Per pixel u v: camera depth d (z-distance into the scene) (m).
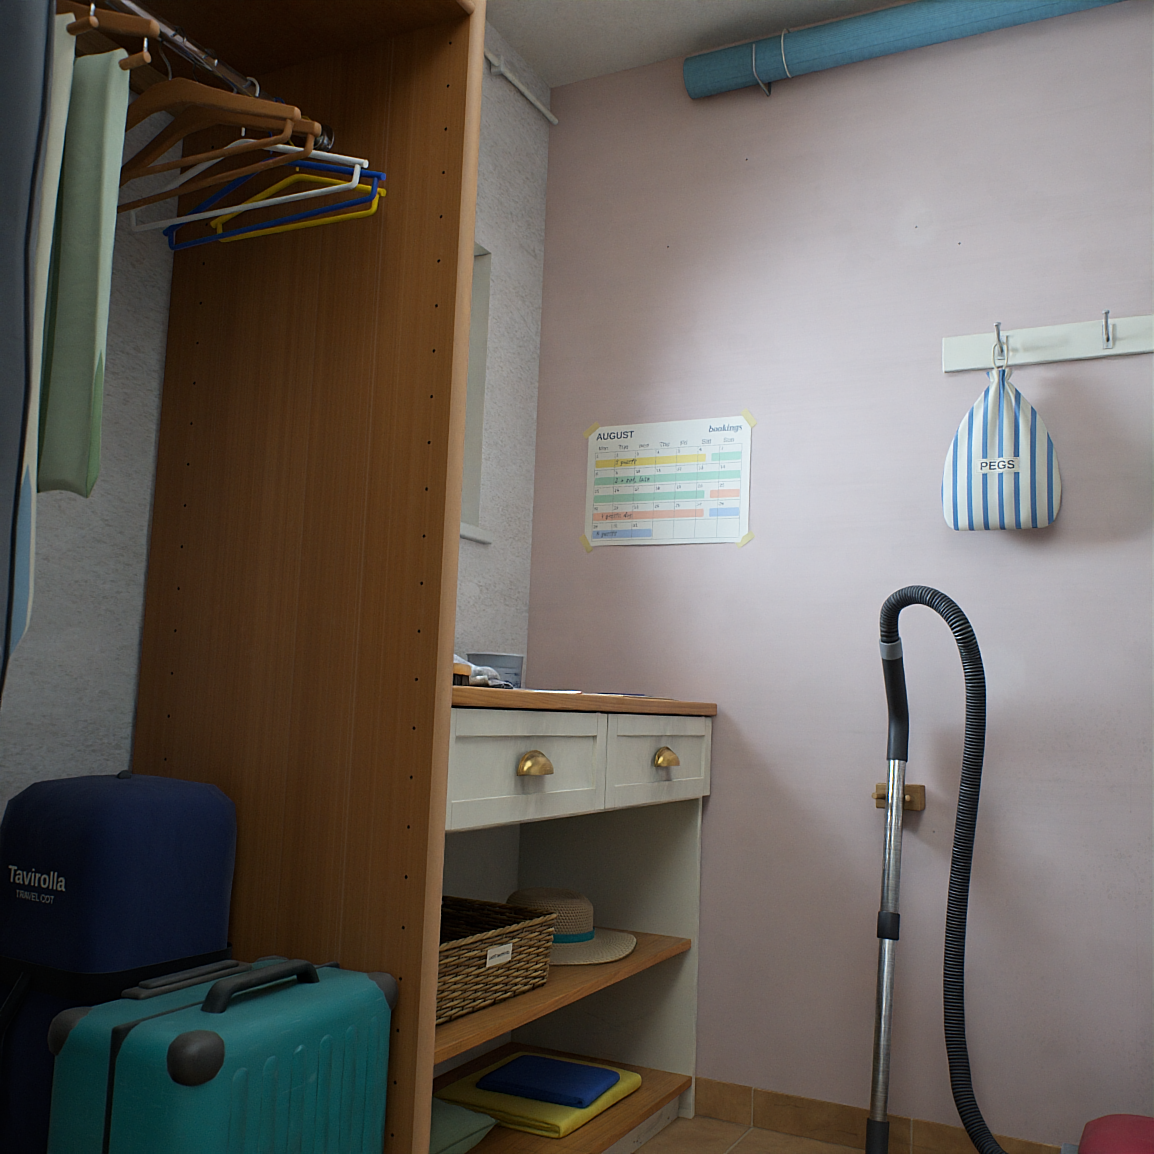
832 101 2.621
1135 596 2.213
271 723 1.603
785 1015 2.427
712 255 2.715
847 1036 2.363
